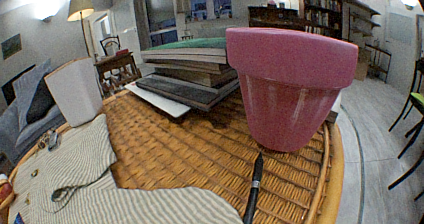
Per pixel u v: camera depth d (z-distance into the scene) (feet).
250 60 0.318
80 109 0.703
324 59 0.217
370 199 0.999
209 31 9.319
